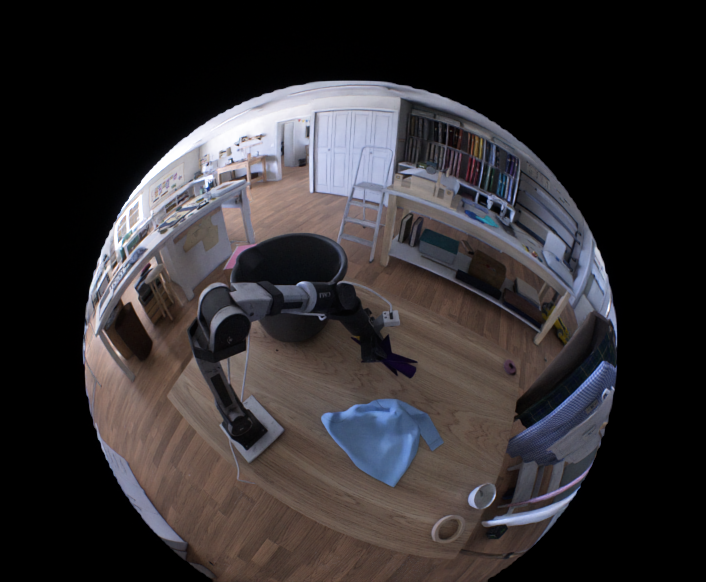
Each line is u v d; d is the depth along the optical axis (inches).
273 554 37.81
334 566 37.38
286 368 28.96
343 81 18.54
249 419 19.44
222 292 12.45
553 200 64.28
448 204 60.85
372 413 25.02
